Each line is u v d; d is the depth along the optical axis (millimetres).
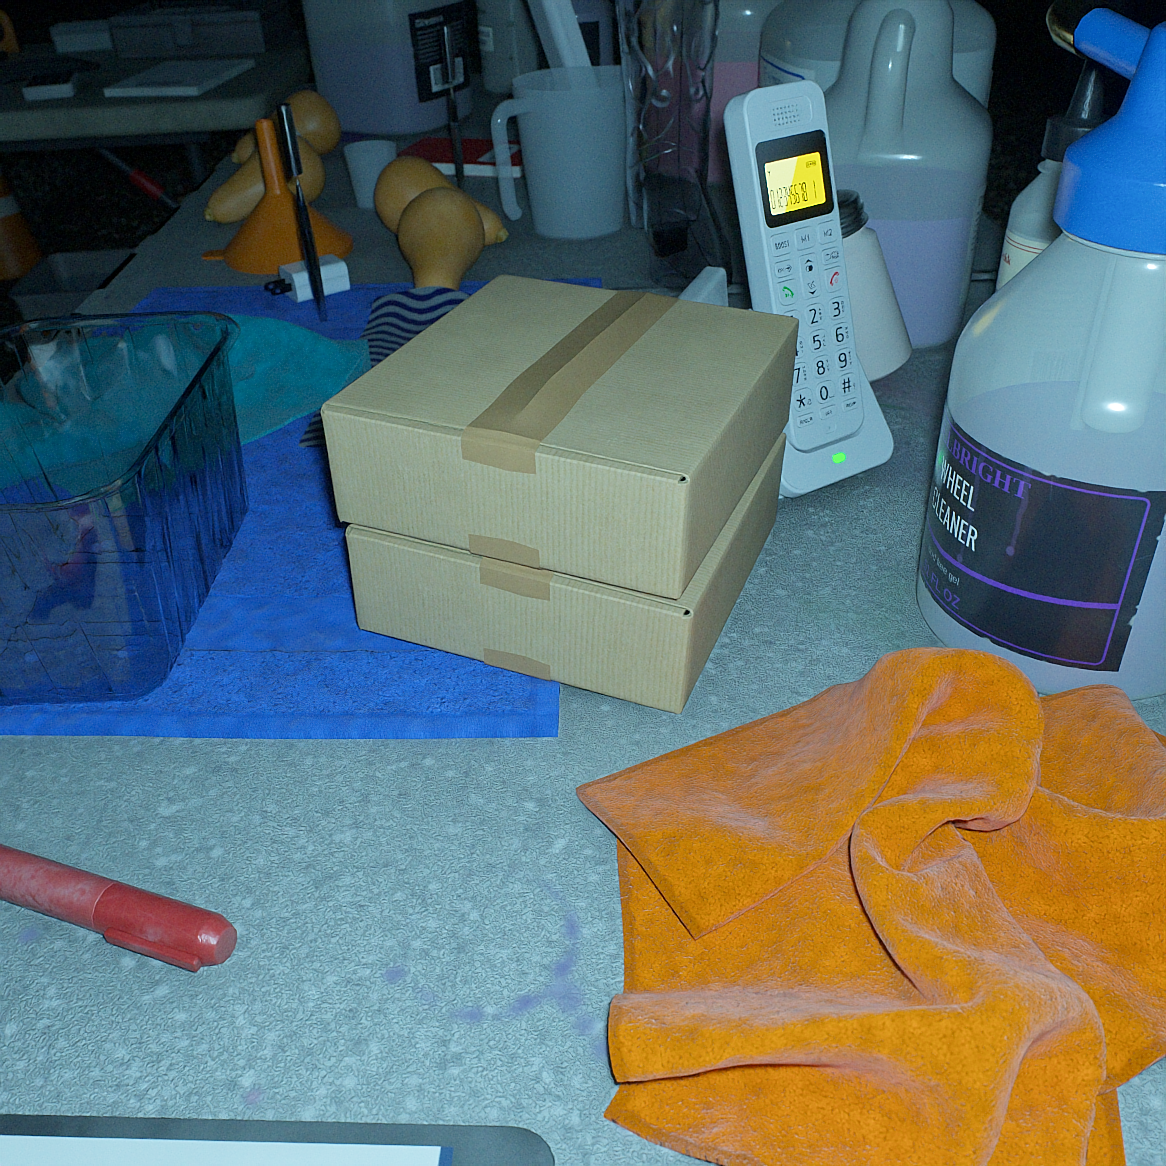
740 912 350
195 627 498
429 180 915
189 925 348
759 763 410
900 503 566
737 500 454
